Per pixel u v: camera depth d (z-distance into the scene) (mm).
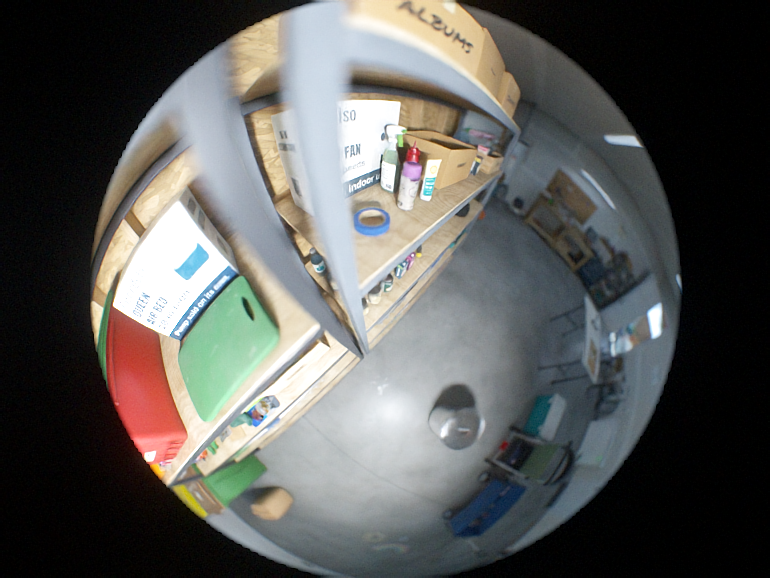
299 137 97
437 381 1590
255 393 274
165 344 220
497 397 1480
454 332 1862
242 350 270
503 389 1524
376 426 1330
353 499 802
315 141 98
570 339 1838
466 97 148
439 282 2168
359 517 622
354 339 1754
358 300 440
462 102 462
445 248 1113
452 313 1974
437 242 1115
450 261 2353
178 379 190
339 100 77
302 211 521
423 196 581
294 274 194
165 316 180
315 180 132
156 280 133
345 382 1531
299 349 339
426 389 1546
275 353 305
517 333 1884
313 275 924
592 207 1585
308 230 476
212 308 300
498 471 926
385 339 1780
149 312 122
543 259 2710
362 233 472
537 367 1637
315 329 353
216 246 284
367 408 1420
